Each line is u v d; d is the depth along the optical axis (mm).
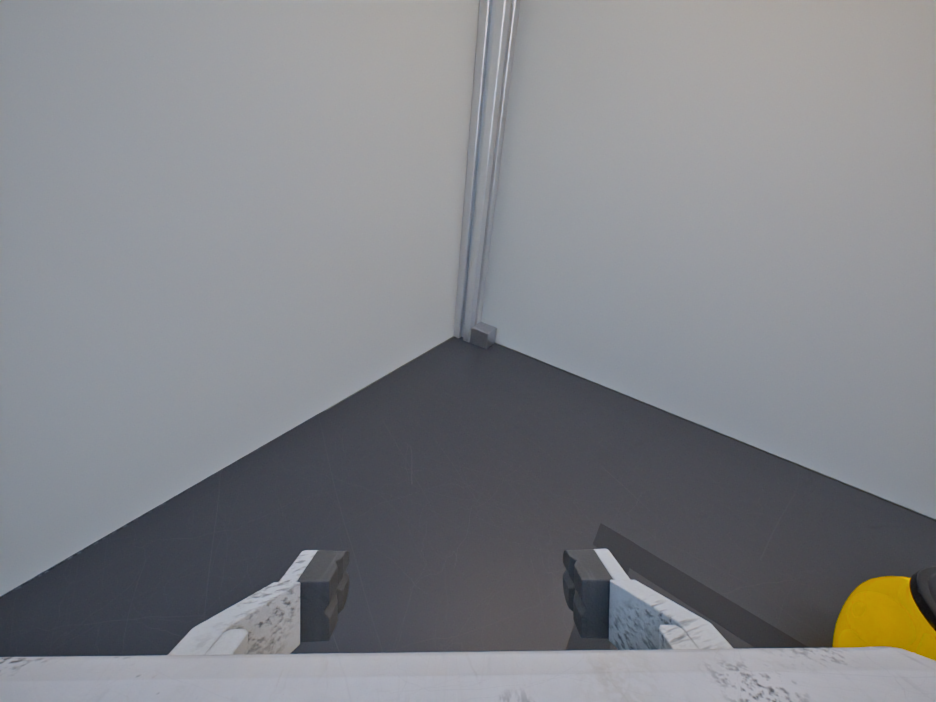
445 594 286
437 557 311
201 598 268
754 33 338
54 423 247
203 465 352
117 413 276
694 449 465
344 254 402
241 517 327
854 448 417
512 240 575
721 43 354
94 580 272
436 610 275
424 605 277
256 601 87
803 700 56
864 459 415
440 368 582
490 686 58
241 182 290
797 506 398
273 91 285
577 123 455
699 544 345
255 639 84
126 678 59
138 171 237
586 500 379
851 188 340
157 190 248
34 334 224
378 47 346
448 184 510
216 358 324
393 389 520
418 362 592
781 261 391
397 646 253
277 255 337
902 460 396
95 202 225
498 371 590
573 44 425
